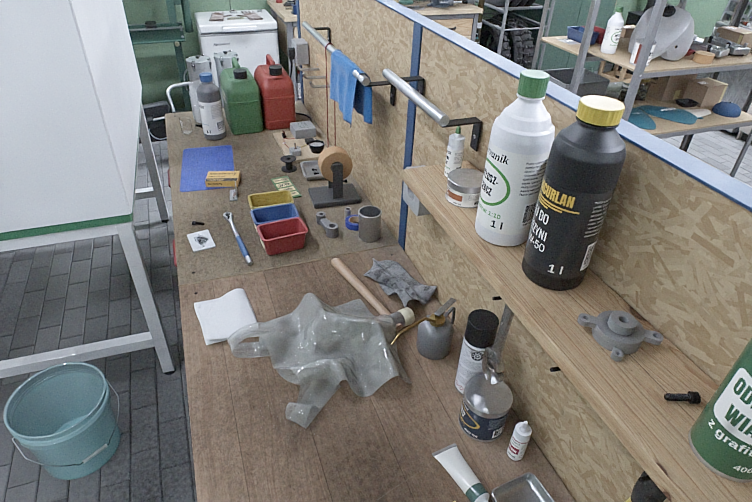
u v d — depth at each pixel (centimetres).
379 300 124.5
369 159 157.4
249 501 83.3
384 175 147.1
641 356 58.5
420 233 129.4
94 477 173.6
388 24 124.7
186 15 369.9
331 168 154.2
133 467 177.1
